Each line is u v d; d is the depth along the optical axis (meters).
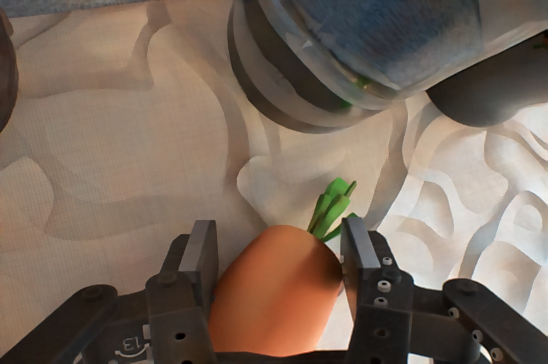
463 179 0.224
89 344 0.125
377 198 0.211
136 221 0.181
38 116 0.173
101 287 0.130
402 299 0.122
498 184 0.230
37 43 0.175
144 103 0.185
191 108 0.190
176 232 0.185
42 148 0.173
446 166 0.222
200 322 0.107
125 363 0.129
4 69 0.133
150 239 0.182
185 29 0.191
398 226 0.213
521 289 0.229
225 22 0.196
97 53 0.181
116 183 0.180
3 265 0.167
